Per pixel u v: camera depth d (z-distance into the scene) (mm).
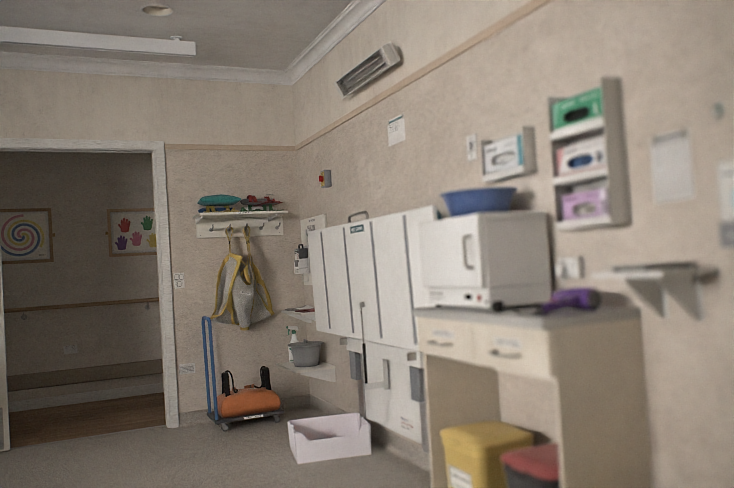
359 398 4227
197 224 4995
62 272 6081
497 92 2827
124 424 5071
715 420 1928
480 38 2905
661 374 2099
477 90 2964
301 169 5256
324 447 3812
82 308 6135
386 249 3465
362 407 4189
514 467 2213
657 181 2078
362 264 3768
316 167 4935
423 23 3379
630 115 2167
